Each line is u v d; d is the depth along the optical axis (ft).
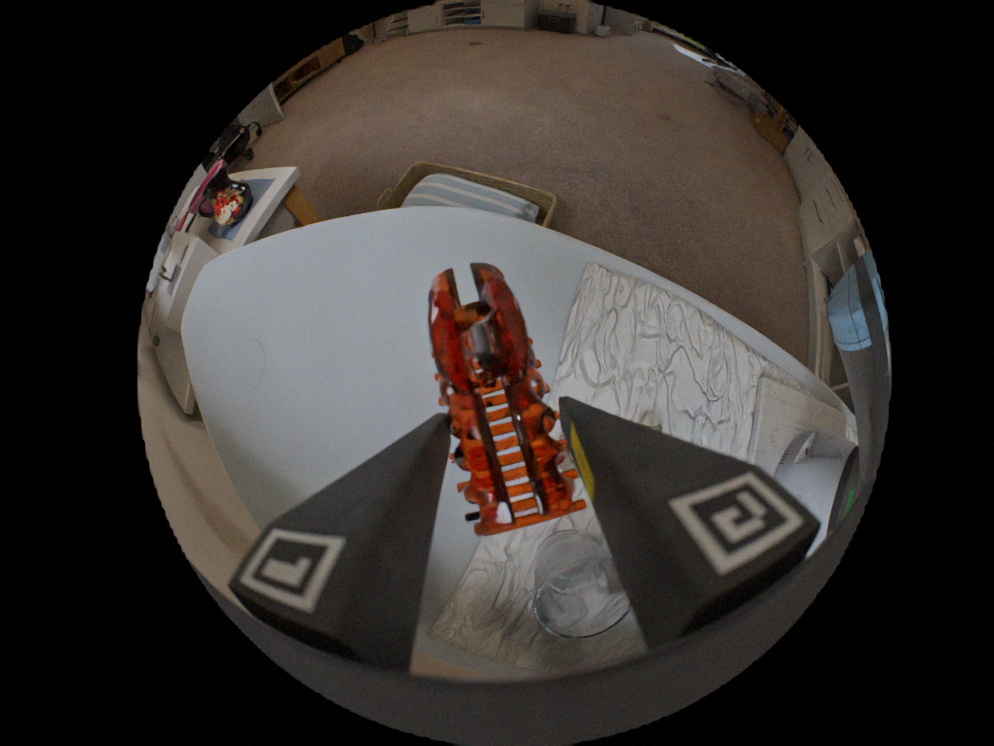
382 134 4.390
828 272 3.637
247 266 0.809
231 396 0.733
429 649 0.622
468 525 0.694
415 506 0.218
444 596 0.658
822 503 0.442
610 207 4.087
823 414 0.700
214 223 1.347
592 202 4.095
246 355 0.755
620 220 4.051
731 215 4.169
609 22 5.625
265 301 0.785
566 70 4.871
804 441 0.623
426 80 4.770
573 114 4.484
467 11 4.777
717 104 5.032
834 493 0.409
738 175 4.393
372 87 4.818
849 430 0.721
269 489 0.691
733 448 0.722
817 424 0.695
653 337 0.768
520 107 4.500
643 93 4.784
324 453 0.715
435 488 0.282
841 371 3.217
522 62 4.929
